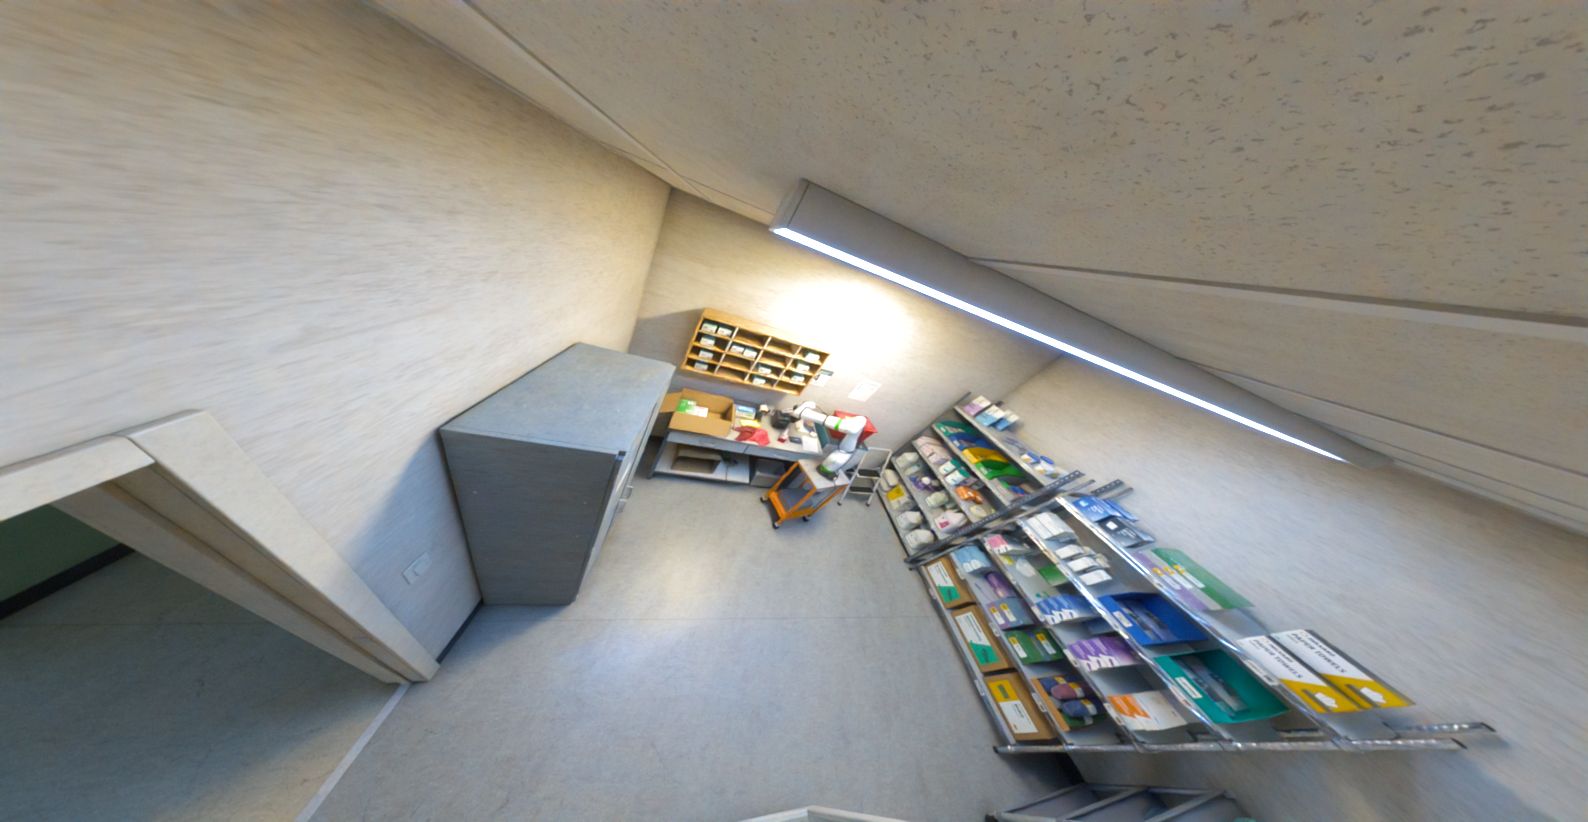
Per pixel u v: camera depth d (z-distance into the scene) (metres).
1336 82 0.077
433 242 0.542
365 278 0.466
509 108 0.573
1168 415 2.021
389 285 0.503
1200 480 1.801
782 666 1.798
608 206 1.094
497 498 0.948
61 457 0.282
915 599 2.513
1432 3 0.059
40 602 1.165
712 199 1.466
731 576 2.158
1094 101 0.110
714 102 0.250
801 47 0.142
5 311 0.240
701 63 0.194
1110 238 0.214
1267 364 0.401
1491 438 0.336
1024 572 2.110
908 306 2.299
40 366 0.262
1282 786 1.296
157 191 0.279
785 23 0.131
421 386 0.648
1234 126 0.099
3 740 0.943
